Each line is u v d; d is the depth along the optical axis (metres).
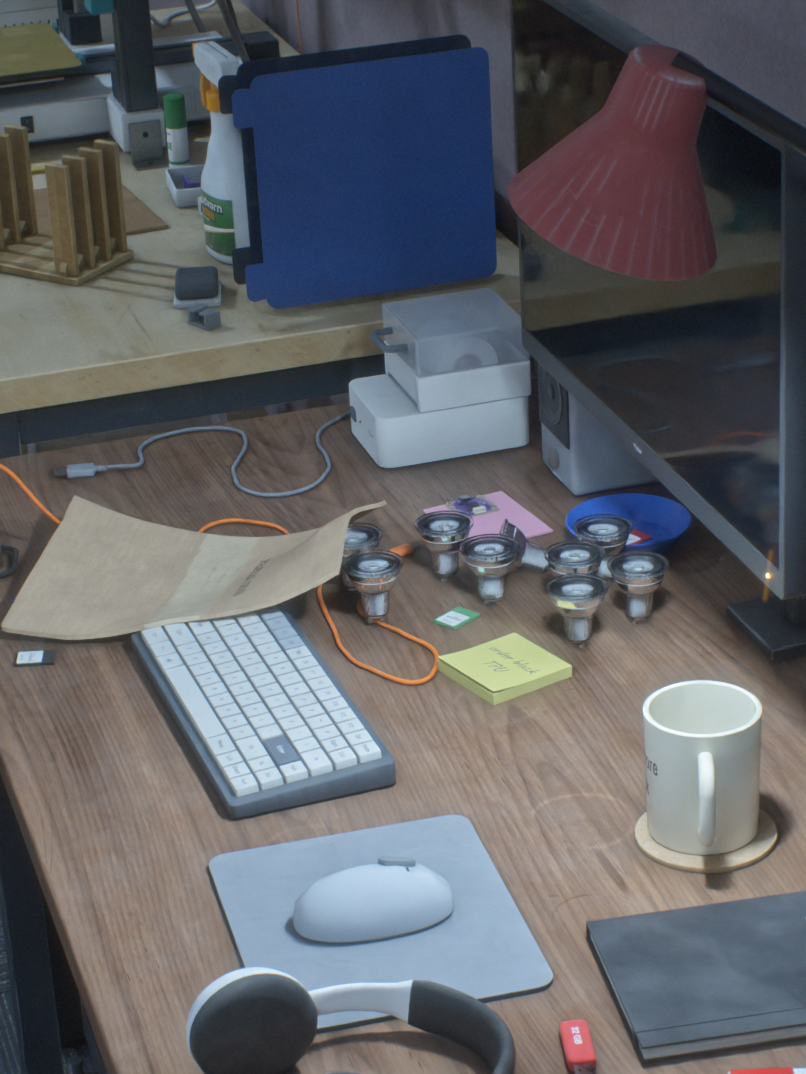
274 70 2.727
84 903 1.902
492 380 2.556
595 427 2.460
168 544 2.415
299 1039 1.695
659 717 1.933
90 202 2.925
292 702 2.109
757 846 1.915
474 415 2.564
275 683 2.134
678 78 1.614
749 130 1.801
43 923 2.786
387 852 1.935
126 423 2.759
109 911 1.891
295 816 1.995
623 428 2.139
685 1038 1.701
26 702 2.178
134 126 3.279
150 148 3.295
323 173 2.724
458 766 2.049
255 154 2.696
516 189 1.672
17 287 2.910
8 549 2.427
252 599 2.246
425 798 2.009
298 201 2.728
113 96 3.348
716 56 2.372
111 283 2.906
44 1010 2.826
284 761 2.024
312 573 2.231
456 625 2.259
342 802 2.010
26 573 2.399
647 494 2.428
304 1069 1.712
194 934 1.859
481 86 2.738
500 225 3.047
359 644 2.241
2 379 2.666
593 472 2.478
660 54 1.636
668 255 1.642
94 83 3.408
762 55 2.277
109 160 2.924
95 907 1.896
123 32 3.238
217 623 2.236
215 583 2.344
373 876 1.839
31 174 3.001
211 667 2.169
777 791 1.992
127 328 2.777
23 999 2.813
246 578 2.328
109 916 1.885
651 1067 1.695
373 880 1.836
